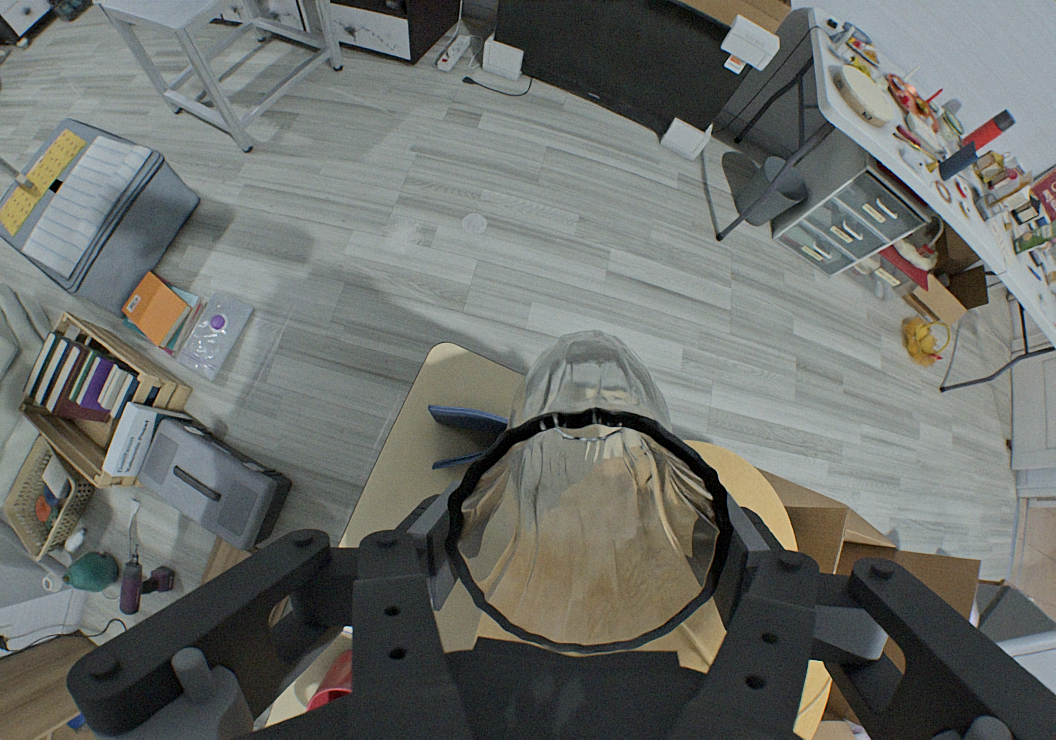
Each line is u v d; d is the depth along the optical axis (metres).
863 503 1.327
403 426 0.480
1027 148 0.892
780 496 0.622
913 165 0.799
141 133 1.296
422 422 0.484
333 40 1.333
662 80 1.342
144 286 1.076
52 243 0.840
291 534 0.081
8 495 0.771
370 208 1.340
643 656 0.050
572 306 1.348
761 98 1.498
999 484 1.498
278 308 1.209
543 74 1.535
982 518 1.419
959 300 1.485
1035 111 0.770
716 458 0.300
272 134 1.369
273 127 1.378
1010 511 1.471
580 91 1.548
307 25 1.416
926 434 1.469
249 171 1.316
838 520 0.416
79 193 0.892
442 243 1.342
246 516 0.886
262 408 1.127
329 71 1.485
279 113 1.398
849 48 0.942
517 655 0.052
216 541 0.990
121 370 0.887
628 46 1.267
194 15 0.776
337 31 1.418
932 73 0.955
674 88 1.351
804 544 0.460
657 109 1.474
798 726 0.143
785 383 1.400
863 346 1.516
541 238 1.397
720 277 1.470
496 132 1.495
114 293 1.018
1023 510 1.496
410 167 1.402
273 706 0.363
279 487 0.986
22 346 0.784
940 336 1.648
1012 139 0.915
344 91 1.463
